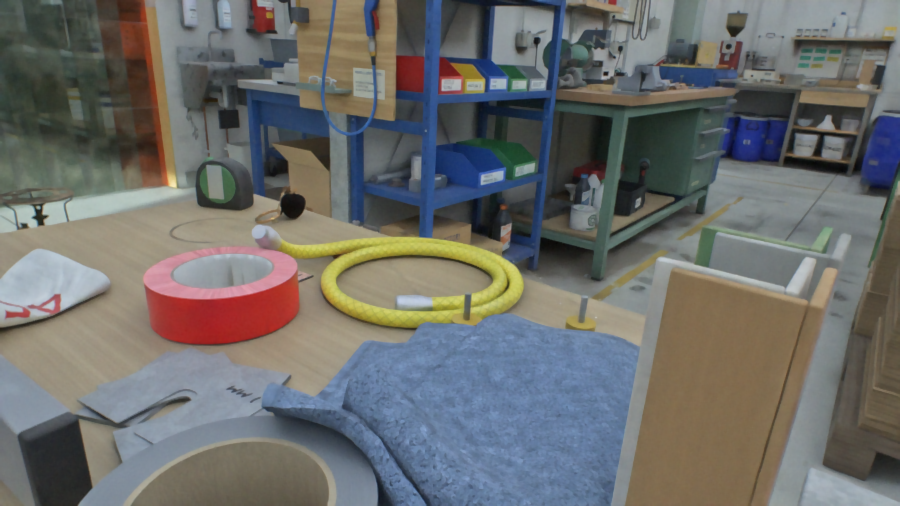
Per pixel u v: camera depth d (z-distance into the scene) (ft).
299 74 7.390
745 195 15.700
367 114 6.806
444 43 8.252
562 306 1.742
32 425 0.838
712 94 11.196
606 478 0.869
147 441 1.045
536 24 10.059
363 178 7.429
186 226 2.303
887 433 4.752
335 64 6.934
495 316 1.406
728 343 0.612
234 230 2.284
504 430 0.984
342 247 2.036
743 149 21.195
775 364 0.587
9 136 18.706
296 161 8.819
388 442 0.800
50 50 16.157
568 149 12.295
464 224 7.820
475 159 8.278
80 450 0.875
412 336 1.381
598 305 1.762
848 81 20.382
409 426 0.802
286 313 1.525
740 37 22.215
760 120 20.763
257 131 8.880
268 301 1.455
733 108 22.968
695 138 11.551
